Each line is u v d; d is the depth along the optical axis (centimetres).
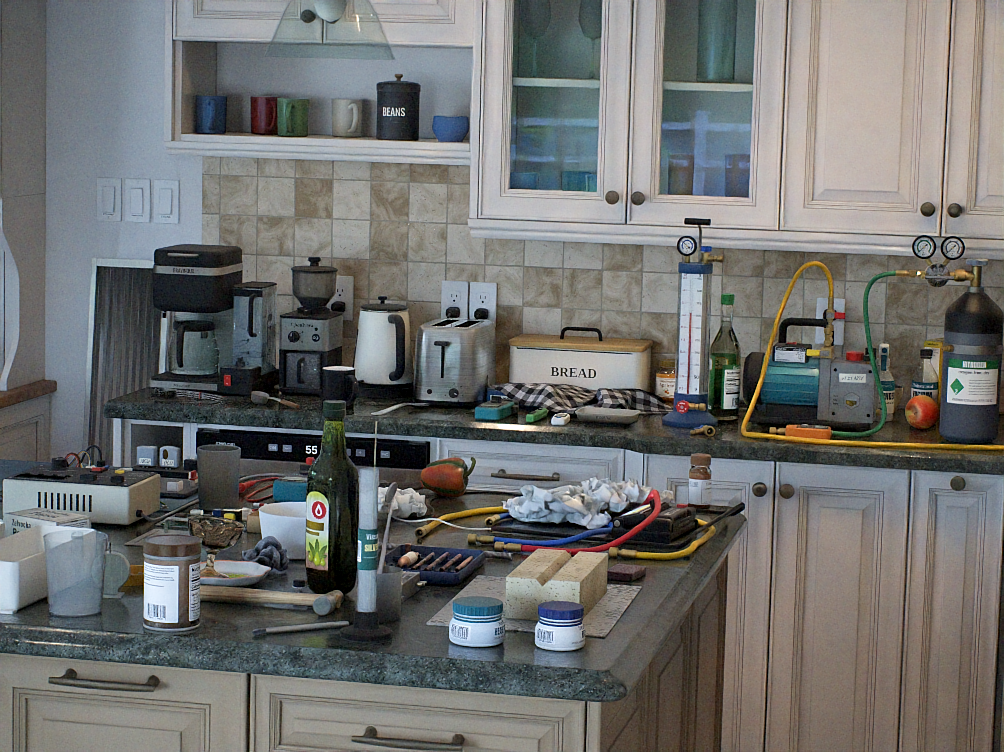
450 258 638.6
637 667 355.3
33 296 657.5
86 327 663.8
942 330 613.1
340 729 355.2
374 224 642.0
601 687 343.1
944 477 550.6
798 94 580.8
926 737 559.1
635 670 353.5
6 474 488.3
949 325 562.5
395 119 615.0
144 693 361.2
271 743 357.8
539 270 633.8
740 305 623.5
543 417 584.7
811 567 560.0
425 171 637.4
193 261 606.7
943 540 552.5
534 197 597.2
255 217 648.9
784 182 583.4
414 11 604.4
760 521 560.9
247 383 606.7
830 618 559.6
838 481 555.8
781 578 561.4
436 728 352.5
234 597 379.7
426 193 638.0
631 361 612.1
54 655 360.4
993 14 569.2
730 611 565.3
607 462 572.3
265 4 612.2
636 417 577.4
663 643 377.0
